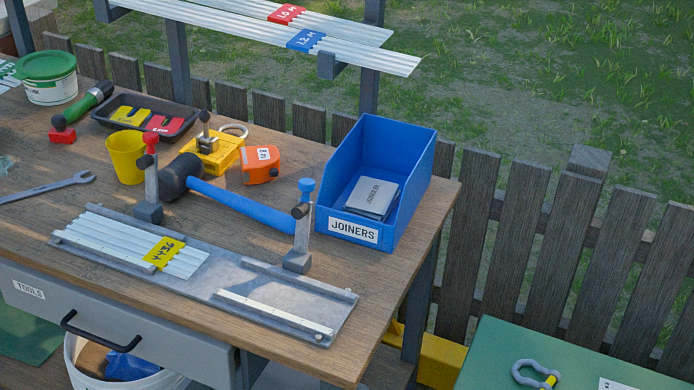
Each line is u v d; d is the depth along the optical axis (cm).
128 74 203.3
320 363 108.3
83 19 380.3
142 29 375.6
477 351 147.9
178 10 133.8
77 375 159.4
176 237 126.5
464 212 181.9
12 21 173.9
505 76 345.7
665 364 182.3
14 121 157.3
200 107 199.2
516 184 170.7
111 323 127.5
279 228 130.1
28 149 149.2
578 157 165.6
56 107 162.5
